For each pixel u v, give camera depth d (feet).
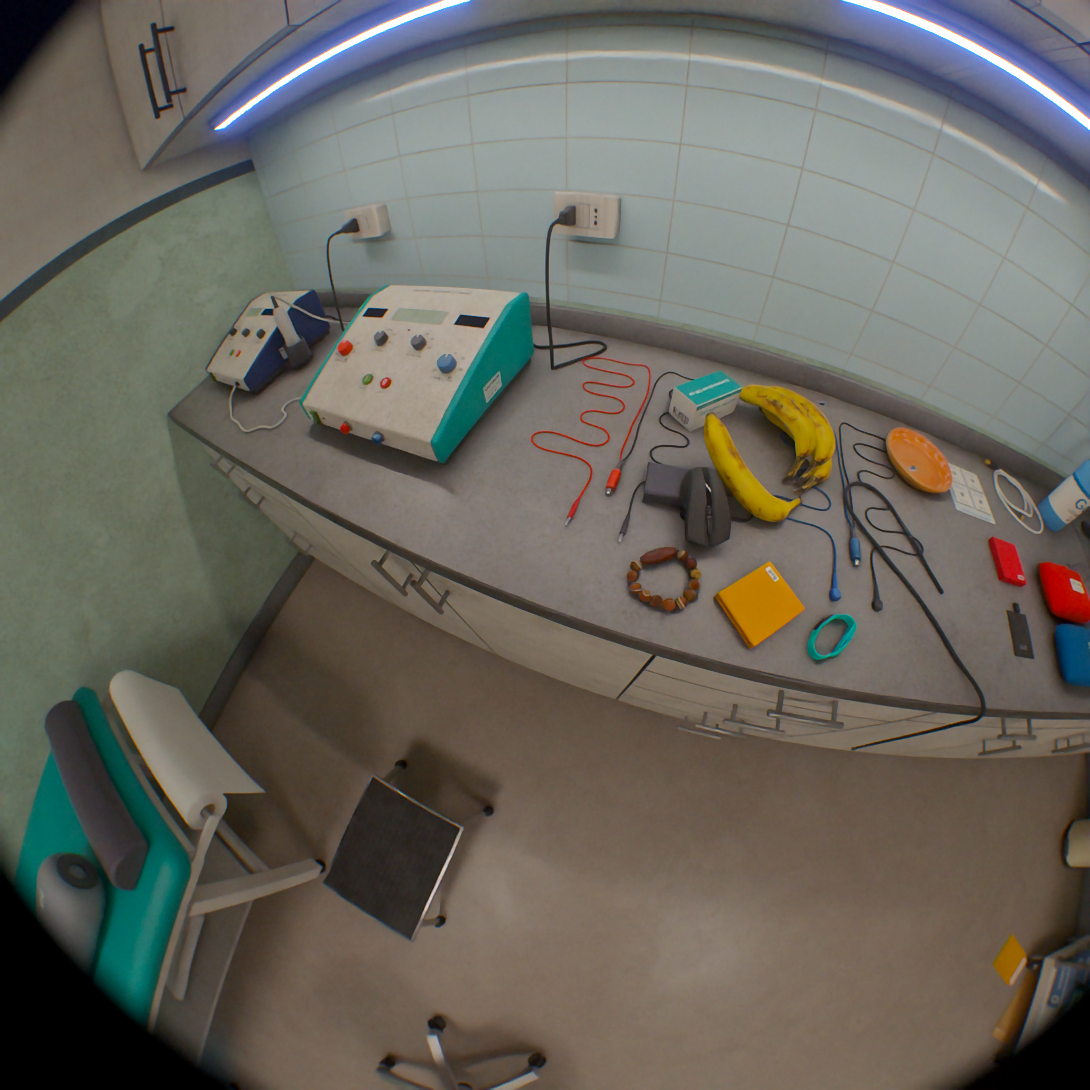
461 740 3.194
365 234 2.223
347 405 1.657
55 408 0.970
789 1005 1.133
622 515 1.551
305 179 2.003
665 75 1.163
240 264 2.301
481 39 1.130
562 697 3.565
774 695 1.552
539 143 1.614
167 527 2.226
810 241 1.584
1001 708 0.885
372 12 0.609
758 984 1.399
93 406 1.315
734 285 1.956
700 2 0.735
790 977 1.386
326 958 1.276
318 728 3.022
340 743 2.967
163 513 2.169
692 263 1.946
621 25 0.991
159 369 1.867
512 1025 1.147
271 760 2.642
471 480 1.648
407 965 1.475
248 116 1.223
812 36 0.775
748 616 1.225
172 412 2.053
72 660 1.080
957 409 1.839
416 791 2.783
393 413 1.599
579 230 1.876
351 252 2.540
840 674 1.105
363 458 1.720
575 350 2.361
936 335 1.600
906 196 1.165
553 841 2.591
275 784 2.475
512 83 1.340
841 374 2.095
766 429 1.931
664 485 1.567
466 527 1.489
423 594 1.683
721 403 1.860
